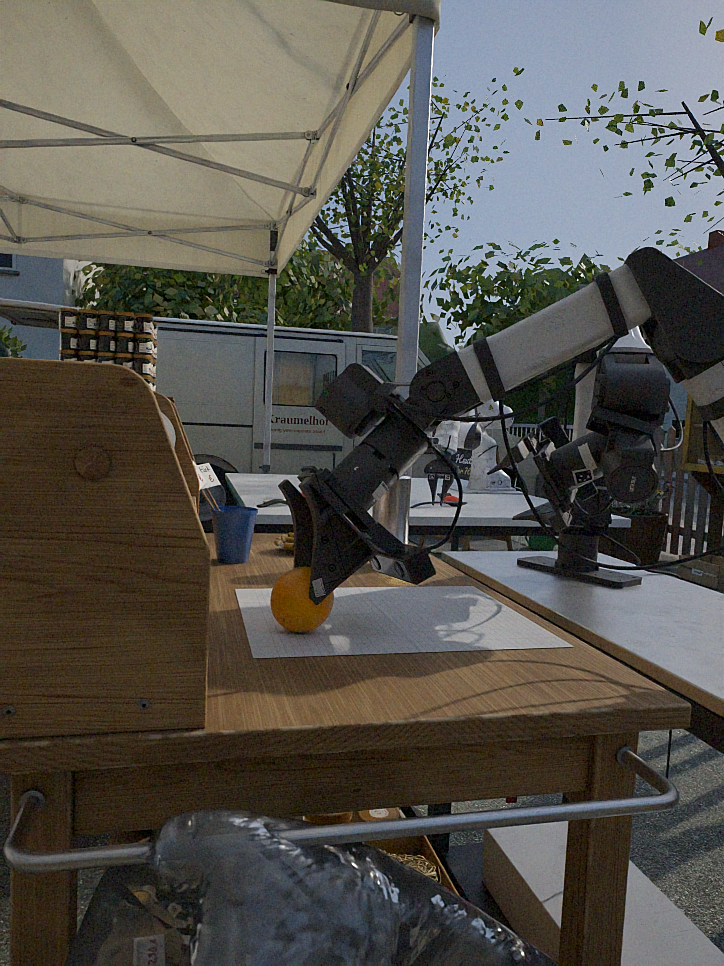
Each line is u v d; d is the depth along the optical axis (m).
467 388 0.708
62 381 0.452
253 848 0.451
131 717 0.481
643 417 0.849
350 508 0.708
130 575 0.473
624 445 0.799
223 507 1.098
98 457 0.458
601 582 1.079
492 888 1.203
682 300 0.646
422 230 1.585
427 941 0.845
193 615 0.485
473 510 2.466
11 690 0.462
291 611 0.695
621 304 0.672
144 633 0.478
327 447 6.258
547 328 0.695
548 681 0.618
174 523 0.476
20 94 3.480
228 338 6.089
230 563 1.053
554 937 1.005
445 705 0.554
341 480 0.720
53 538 0.459
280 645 0.681
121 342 3.375
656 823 1.860
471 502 2.729
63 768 0.468
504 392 0.701
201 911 1.026
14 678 0.461
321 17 2.147
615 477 0.808
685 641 0.799
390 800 0.570
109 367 0.458
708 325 0.642
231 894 0.936
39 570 0.459
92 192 4.010
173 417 0.981
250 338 6.134
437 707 0.550
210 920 1.008
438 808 1.316
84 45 3.274
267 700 0.549
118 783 0.518
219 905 1.040
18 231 4.064
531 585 1.053
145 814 0.525
